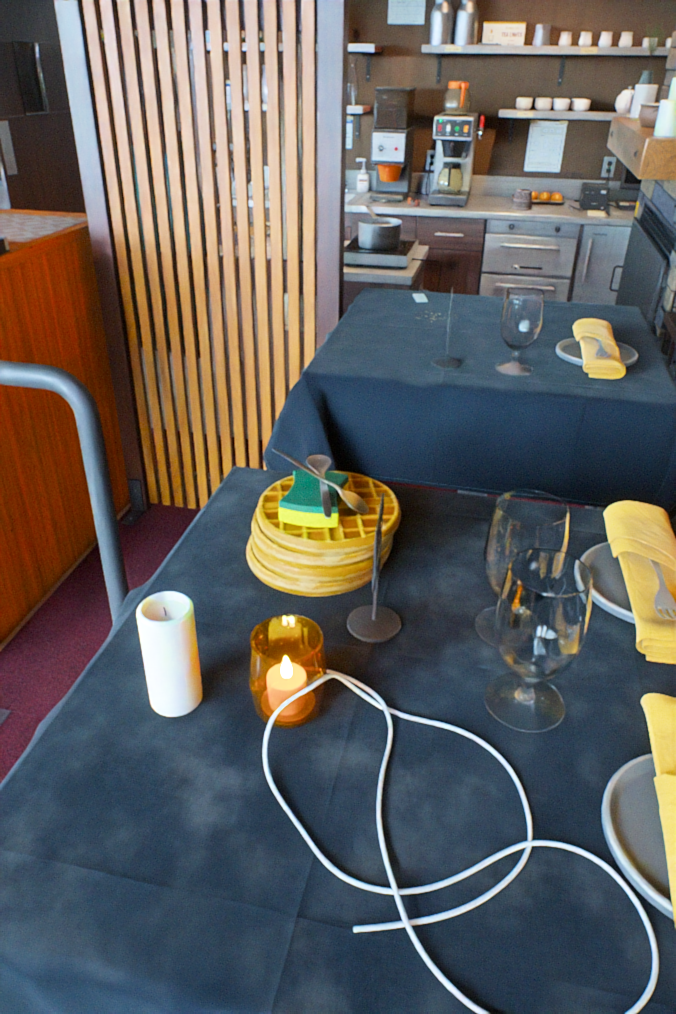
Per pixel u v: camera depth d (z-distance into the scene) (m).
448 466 1.541
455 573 0.915
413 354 1.598
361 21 4.504
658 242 2.846
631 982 0.510
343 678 0.708
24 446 1.920
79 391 1.157
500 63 4.455
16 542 1.939
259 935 0.534
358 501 0.903
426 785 0.646
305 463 1.566
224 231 1.942
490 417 1.463
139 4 1.718
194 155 1.863
